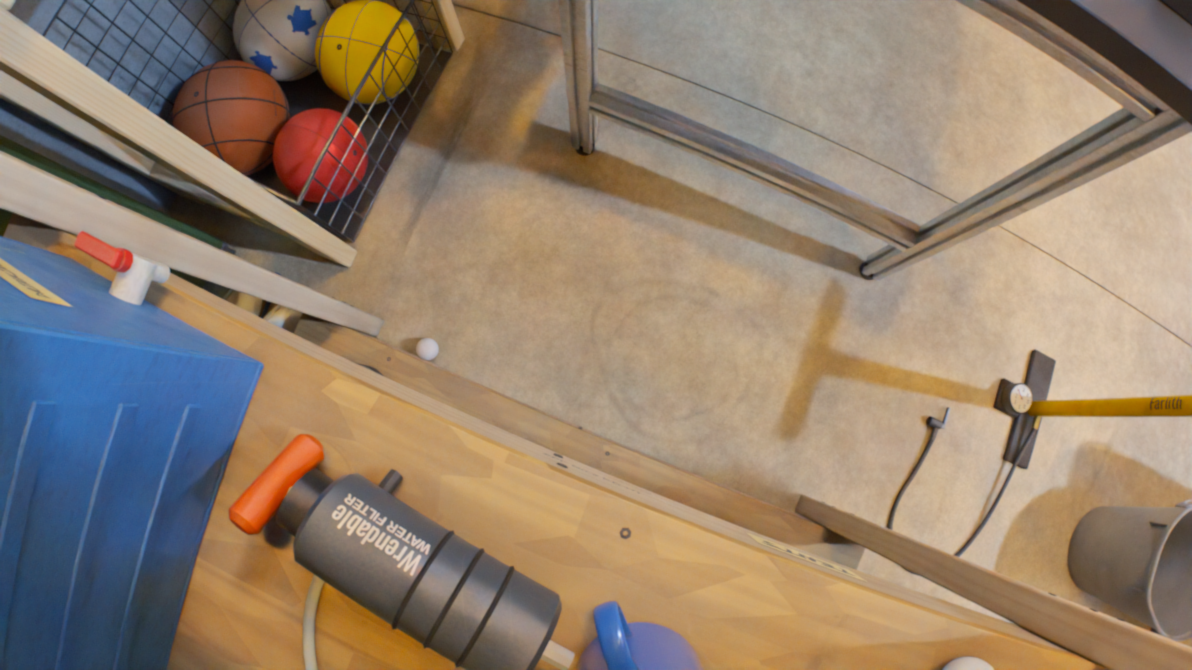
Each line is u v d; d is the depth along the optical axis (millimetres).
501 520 320
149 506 256
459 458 324
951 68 1109
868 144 1084
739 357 1034
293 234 829
